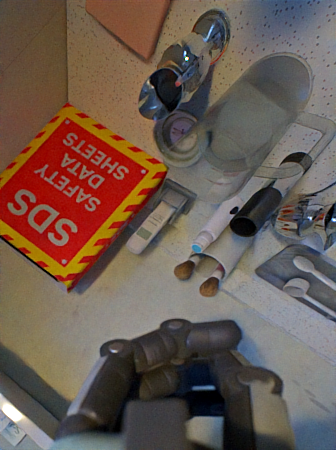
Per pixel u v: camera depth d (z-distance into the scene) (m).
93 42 0.471
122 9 0.396
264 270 0.601
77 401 0.117
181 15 0.374
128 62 0.457
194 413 0.165
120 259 0.692
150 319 0.660
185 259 0.664
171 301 0.665
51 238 0.546
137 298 0.672
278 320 0.625
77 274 0.531
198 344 0.142
